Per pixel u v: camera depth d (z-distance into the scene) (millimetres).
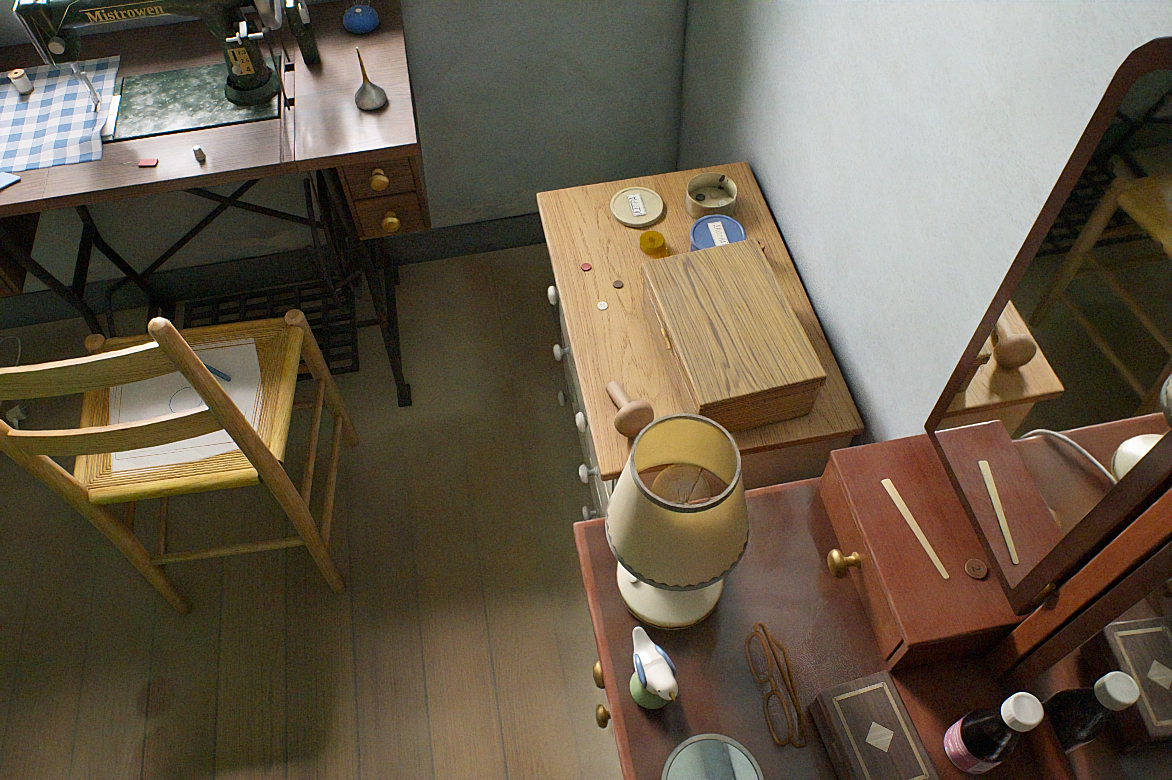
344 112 1517
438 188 2158
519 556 1861
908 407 1166
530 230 2324
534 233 2336
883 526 979
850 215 1243
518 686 1708
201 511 1940
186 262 2196
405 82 1560
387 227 1600
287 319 1643
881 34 1062
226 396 1264
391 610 1801
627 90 2029
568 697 1693
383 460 2002
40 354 2202
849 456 1031
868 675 915
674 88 2050
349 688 1713
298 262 2258
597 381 1354
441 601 1809
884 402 1239
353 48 1622
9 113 1540
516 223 2294
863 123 1152
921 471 1017
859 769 862
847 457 1030
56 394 1141
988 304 934
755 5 1474
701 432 863
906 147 1050
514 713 1679
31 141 1496
